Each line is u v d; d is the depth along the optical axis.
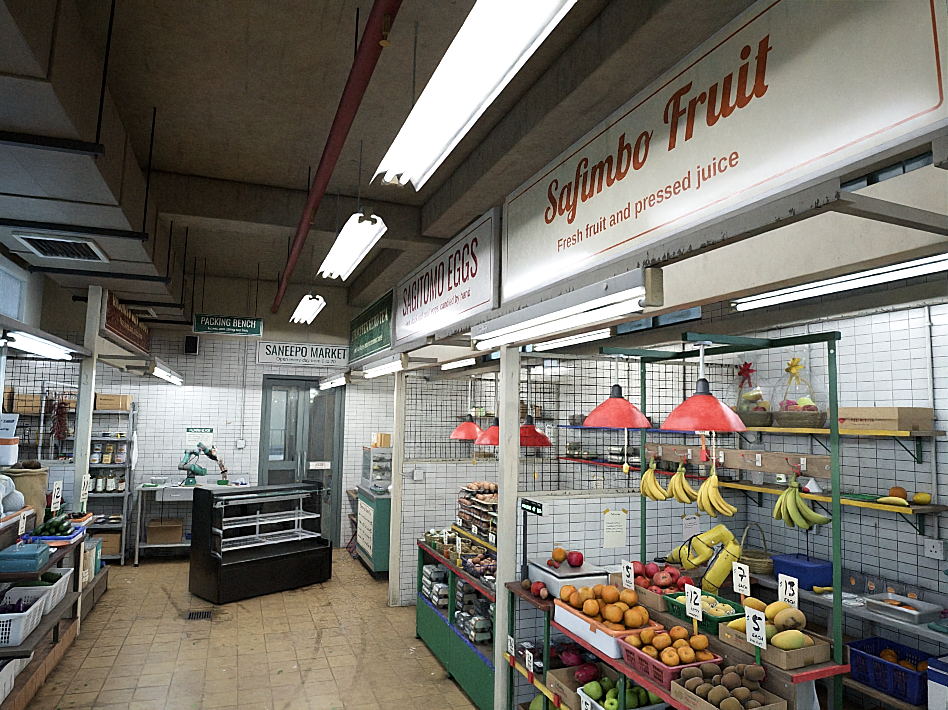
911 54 1.305
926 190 1.303
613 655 2.372
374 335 6.607
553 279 2.841
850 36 1.450
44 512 4.081
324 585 6.145
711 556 3.116
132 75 3.022
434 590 4.438
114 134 2.636
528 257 3.105
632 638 2.316
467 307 3.910
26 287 4.116
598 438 5.585
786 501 2.140
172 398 7.333
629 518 3.582
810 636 2.102
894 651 2.901
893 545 2.993
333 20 2.588
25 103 1.865
